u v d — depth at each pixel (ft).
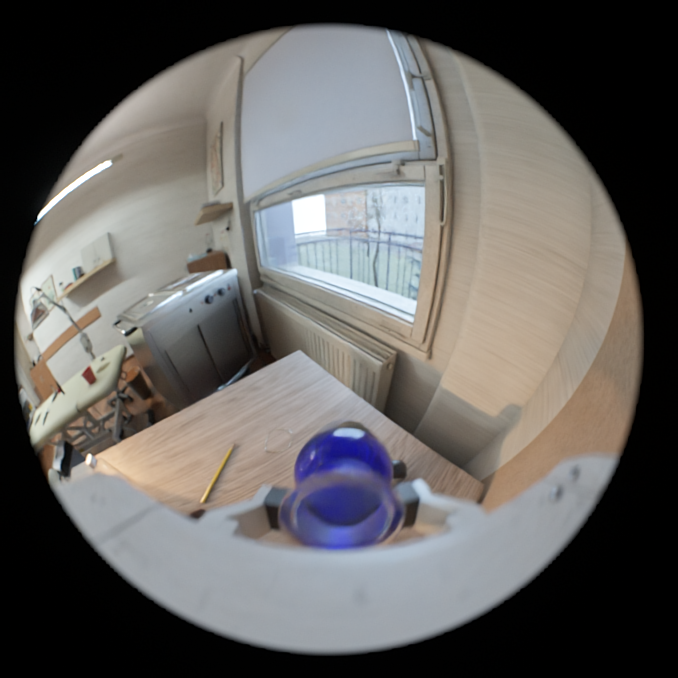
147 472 0.855
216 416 1.433
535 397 0.894
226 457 1.113
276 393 1.660
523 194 0.566
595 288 0.282
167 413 4.067
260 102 1.613
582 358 0.381
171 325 2.635
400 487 0.223
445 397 1.815
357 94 0.839
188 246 6.534
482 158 0.649
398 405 2.904
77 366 3.682
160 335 2.438
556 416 0.476
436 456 1.071
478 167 0.834
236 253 5.056
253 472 1.061
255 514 0.175
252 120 2.044
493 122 0.351
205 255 5.477
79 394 1.594
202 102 2.188
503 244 0.883
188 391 3.233
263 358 6.020
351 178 1.693
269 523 0.187
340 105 1.041
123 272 4.772
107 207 2.824
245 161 2.897
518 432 0.903
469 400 1.574
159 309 2.443
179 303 2.679
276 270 4.097
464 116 0.559
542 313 0.801
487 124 0.401
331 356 2.971
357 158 1.364
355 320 2.742
